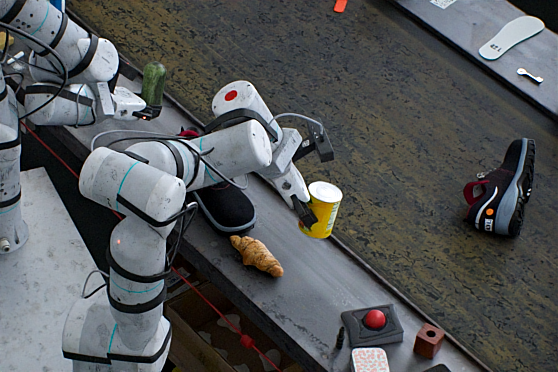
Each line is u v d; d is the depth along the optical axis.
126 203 2.767
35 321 3.591
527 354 3.467
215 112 3.156
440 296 3.580
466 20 4.405
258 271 3.594
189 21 4.297
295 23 4.329
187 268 4.158
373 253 3.669
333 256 3.651
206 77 4.117
